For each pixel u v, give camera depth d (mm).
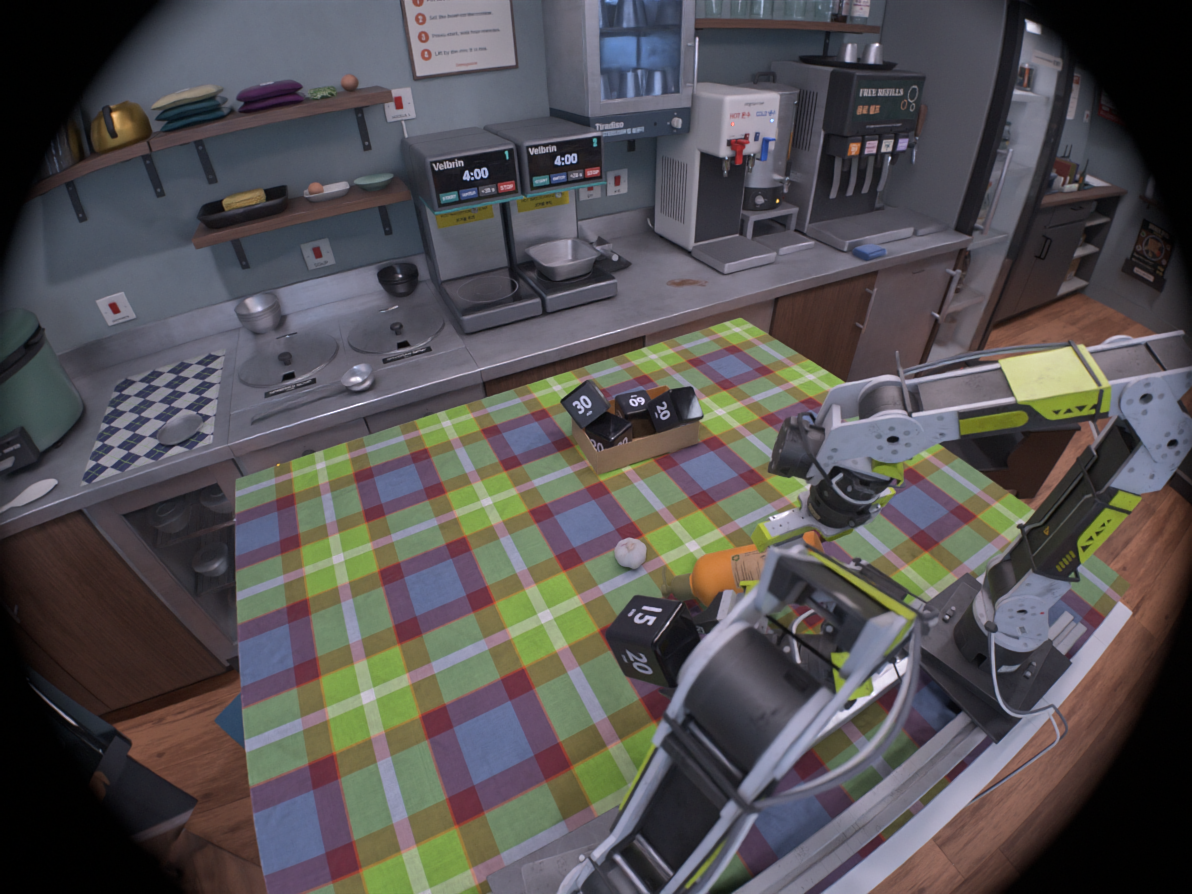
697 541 881
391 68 1394
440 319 1523
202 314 1511
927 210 2122
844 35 1937
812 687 247
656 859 375
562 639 755
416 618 788
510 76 1546
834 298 1811
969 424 439
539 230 1643
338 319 1576
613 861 382
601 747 639
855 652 237
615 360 1325
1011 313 3084
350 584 838
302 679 713
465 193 1294
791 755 232
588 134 1351
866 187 1908
